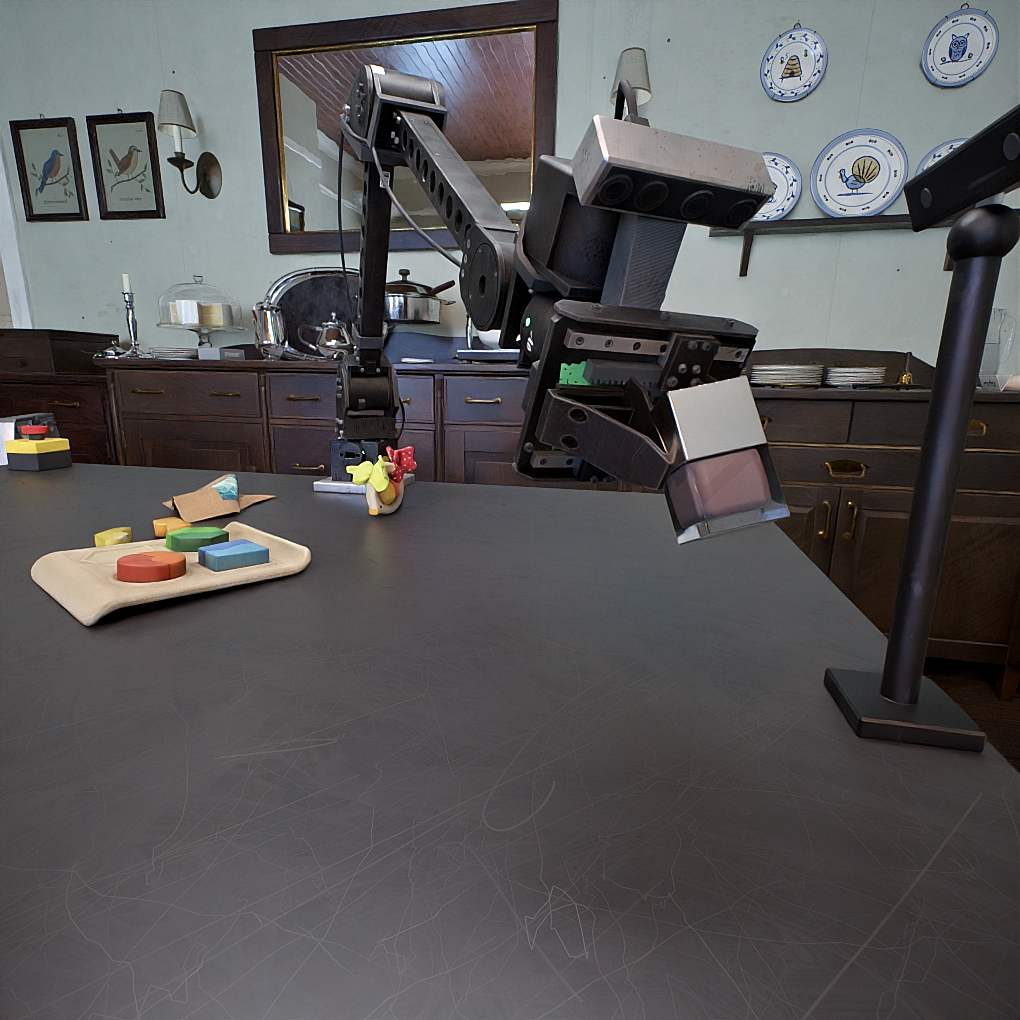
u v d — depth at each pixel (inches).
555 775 11.49
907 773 11.77
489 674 15.28
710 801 10.87
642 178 9.95
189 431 78.86
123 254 97.73
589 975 7.73
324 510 32.93
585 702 14.05
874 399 61.78
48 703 13.78
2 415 88.01
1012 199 71.68
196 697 14.06
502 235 17.34
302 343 92.02
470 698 14.14
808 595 21.18
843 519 65.78
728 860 9.58
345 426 36.98
